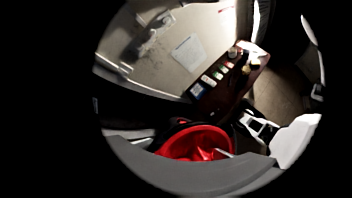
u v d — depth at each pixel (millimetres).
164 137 55
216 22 400
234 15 424
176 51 381
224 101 546
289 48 866
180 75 538
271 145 161
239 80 566
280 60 1131
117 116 311
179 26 284
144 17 135
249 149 802
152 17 161
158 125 1048
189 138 82
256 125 445
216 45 581
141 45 205
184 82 626
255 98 1112
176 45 355
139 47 203
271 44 1295
